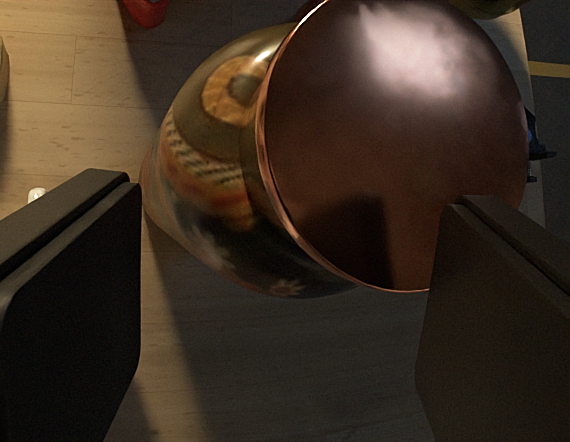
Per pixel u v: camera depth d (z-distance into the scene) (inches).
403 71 3.38
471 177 3.34
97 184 2.26
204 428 10.15
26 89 11.06
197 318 10.87
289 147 3.04
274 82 3.13
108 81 11.72
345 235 2.99
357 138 3.15
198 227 4.36
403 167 3.18
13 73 11.05
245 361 10.90
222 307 11.11
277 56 3.21
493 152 3.47
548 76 62.06
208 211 4.20
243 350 10.96
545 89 61.27
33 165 10.68
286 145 3.03
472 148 3.40
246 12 13.29
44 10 11.66
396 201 3.12
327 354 11.51
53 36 11.57
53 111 11.13
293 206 2.95
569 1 67.62
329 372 11.39
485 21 15.88
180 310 10.81
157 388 10.13
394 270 3.03
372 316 12.12
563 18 66.13
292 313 11.55
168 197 4.79
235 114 4.27
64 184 2.20
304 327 11.54
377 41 3.40
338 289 4.40
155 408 9.98
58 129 11.06
